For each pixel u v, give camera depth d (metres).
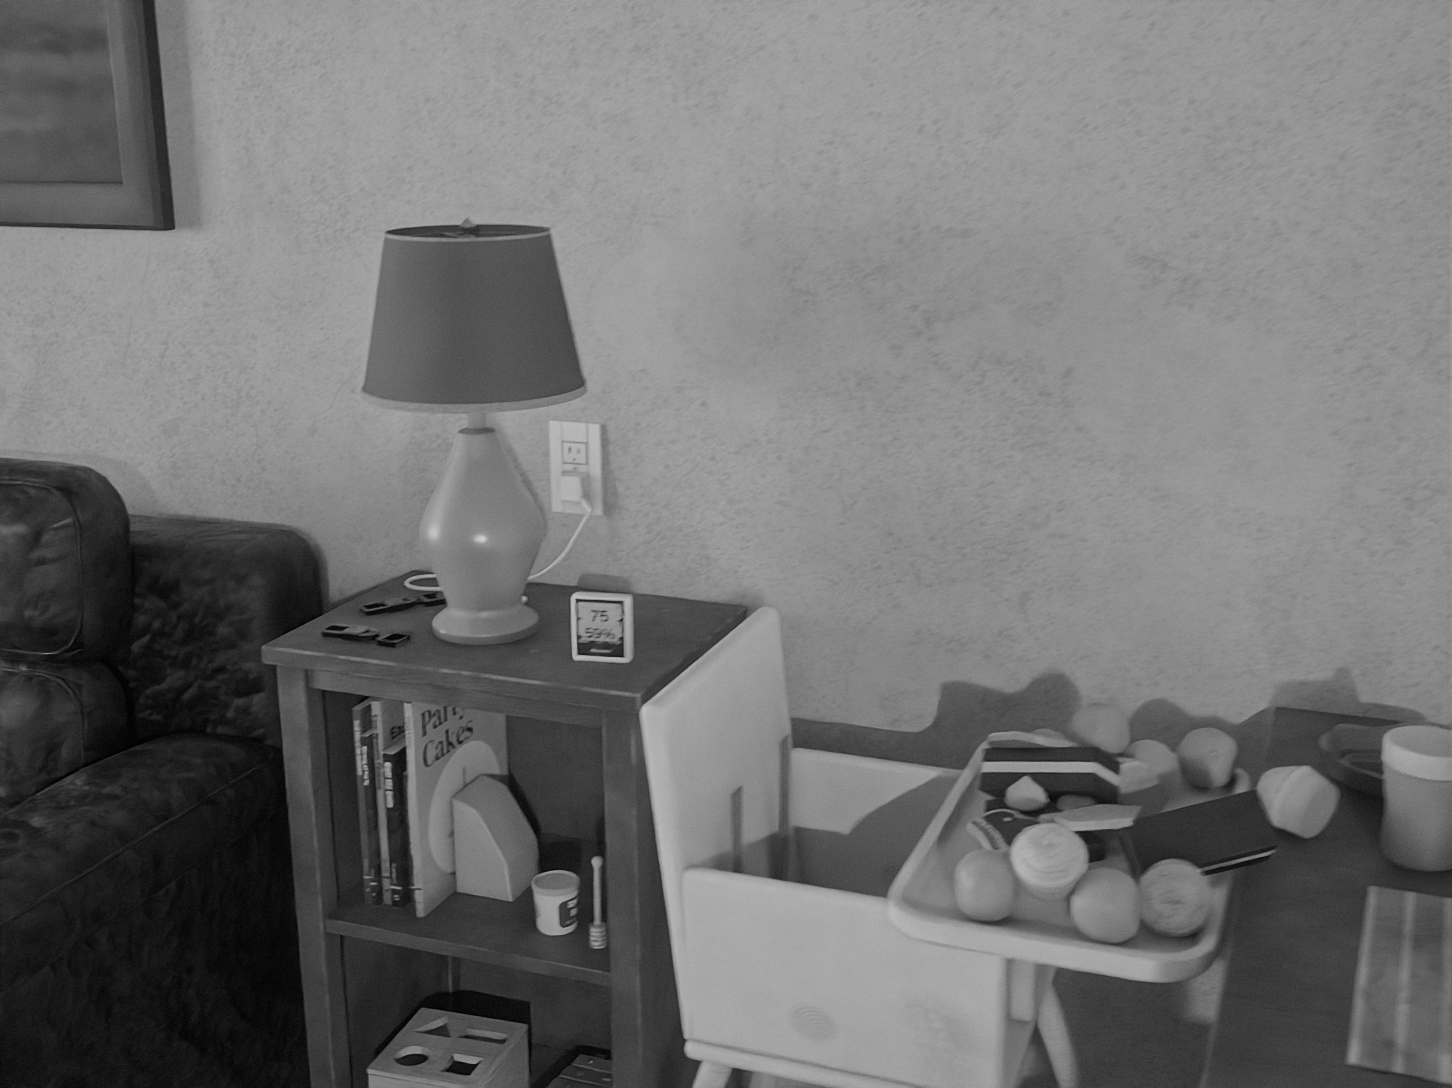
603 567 2.145
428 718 1.981
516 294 1.799
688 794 1.557
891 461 1.973
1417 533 1.784
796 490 2.024
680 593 2.115
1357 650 1.836
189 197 2.230
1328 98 1.711
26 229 2.338
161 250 2.266
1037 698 1.981
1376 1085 1.162
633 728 1.791
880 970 1.492
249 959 2.101
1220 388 1.819
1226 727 1.909
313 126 2.137
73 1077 1.822
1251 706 1.893
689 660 1.892
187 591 2.134
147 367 2.323
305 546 2.180
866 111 1.882
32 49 2.246
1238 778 1.676
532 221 2.061
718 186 1.965
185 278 2.264
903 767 1.771
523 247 1.804
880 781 1.782
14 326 2.388
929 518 1.973
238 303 2.243
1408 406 1.756
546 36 1.995
